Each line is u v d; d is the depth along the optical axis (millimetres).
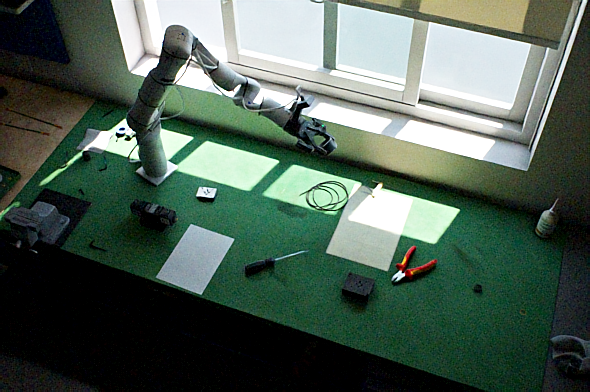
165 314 2913
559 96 2003
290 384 2875
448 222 2374
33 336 3047
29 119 2779
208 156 2613
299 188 2495
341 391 2849
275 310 2153
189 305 2939
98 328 3072
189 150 2637
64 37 2662
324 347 2793
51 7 2549
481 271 2233
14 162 2615
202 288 2213
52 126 2747
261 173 2549
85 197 2486
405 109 2451
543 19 1888
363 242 2322
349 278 2190
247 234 2358
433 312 2134
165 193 2492
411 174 2504
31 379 2904
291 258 2286
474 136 2391
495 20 1950
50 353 2989
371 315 2133
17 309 3145
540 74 2135
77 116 2784
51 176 2561
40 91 2898
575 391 1939
